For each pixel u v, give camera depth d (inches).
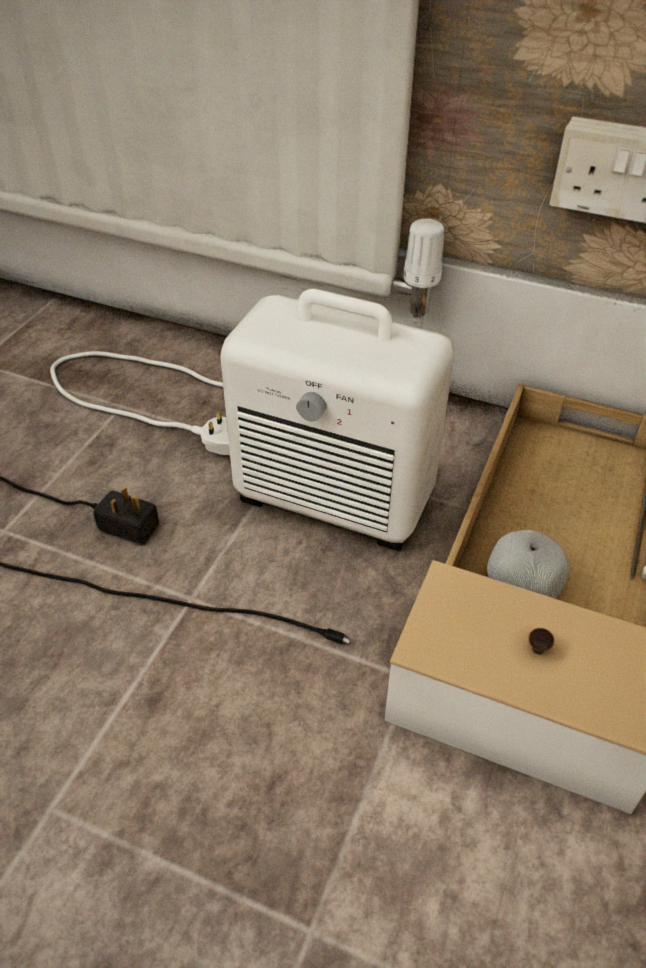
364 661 33.21
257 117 37.45
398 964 25.34
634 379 40.55
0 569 36.57
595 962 25.41
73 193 44.89
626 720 26.78
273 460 36.02
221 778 29.63
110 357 48.13
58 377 46.72
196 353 48.46
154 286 49.28
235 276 46.32
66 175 44.21
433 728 30.24
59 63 39.88
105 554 37.23
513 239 39.18
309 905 26.55
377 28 32.95
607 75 33.07
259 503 39.15
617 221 36.69
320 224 40.05
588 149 33.88
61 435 43.11
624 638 29.09
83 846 27.87
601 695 27.44
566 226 37.75
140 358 47.65
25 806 28.85
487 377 43.97
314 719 31.33
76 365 47.55
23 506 39.38
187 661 33.17
